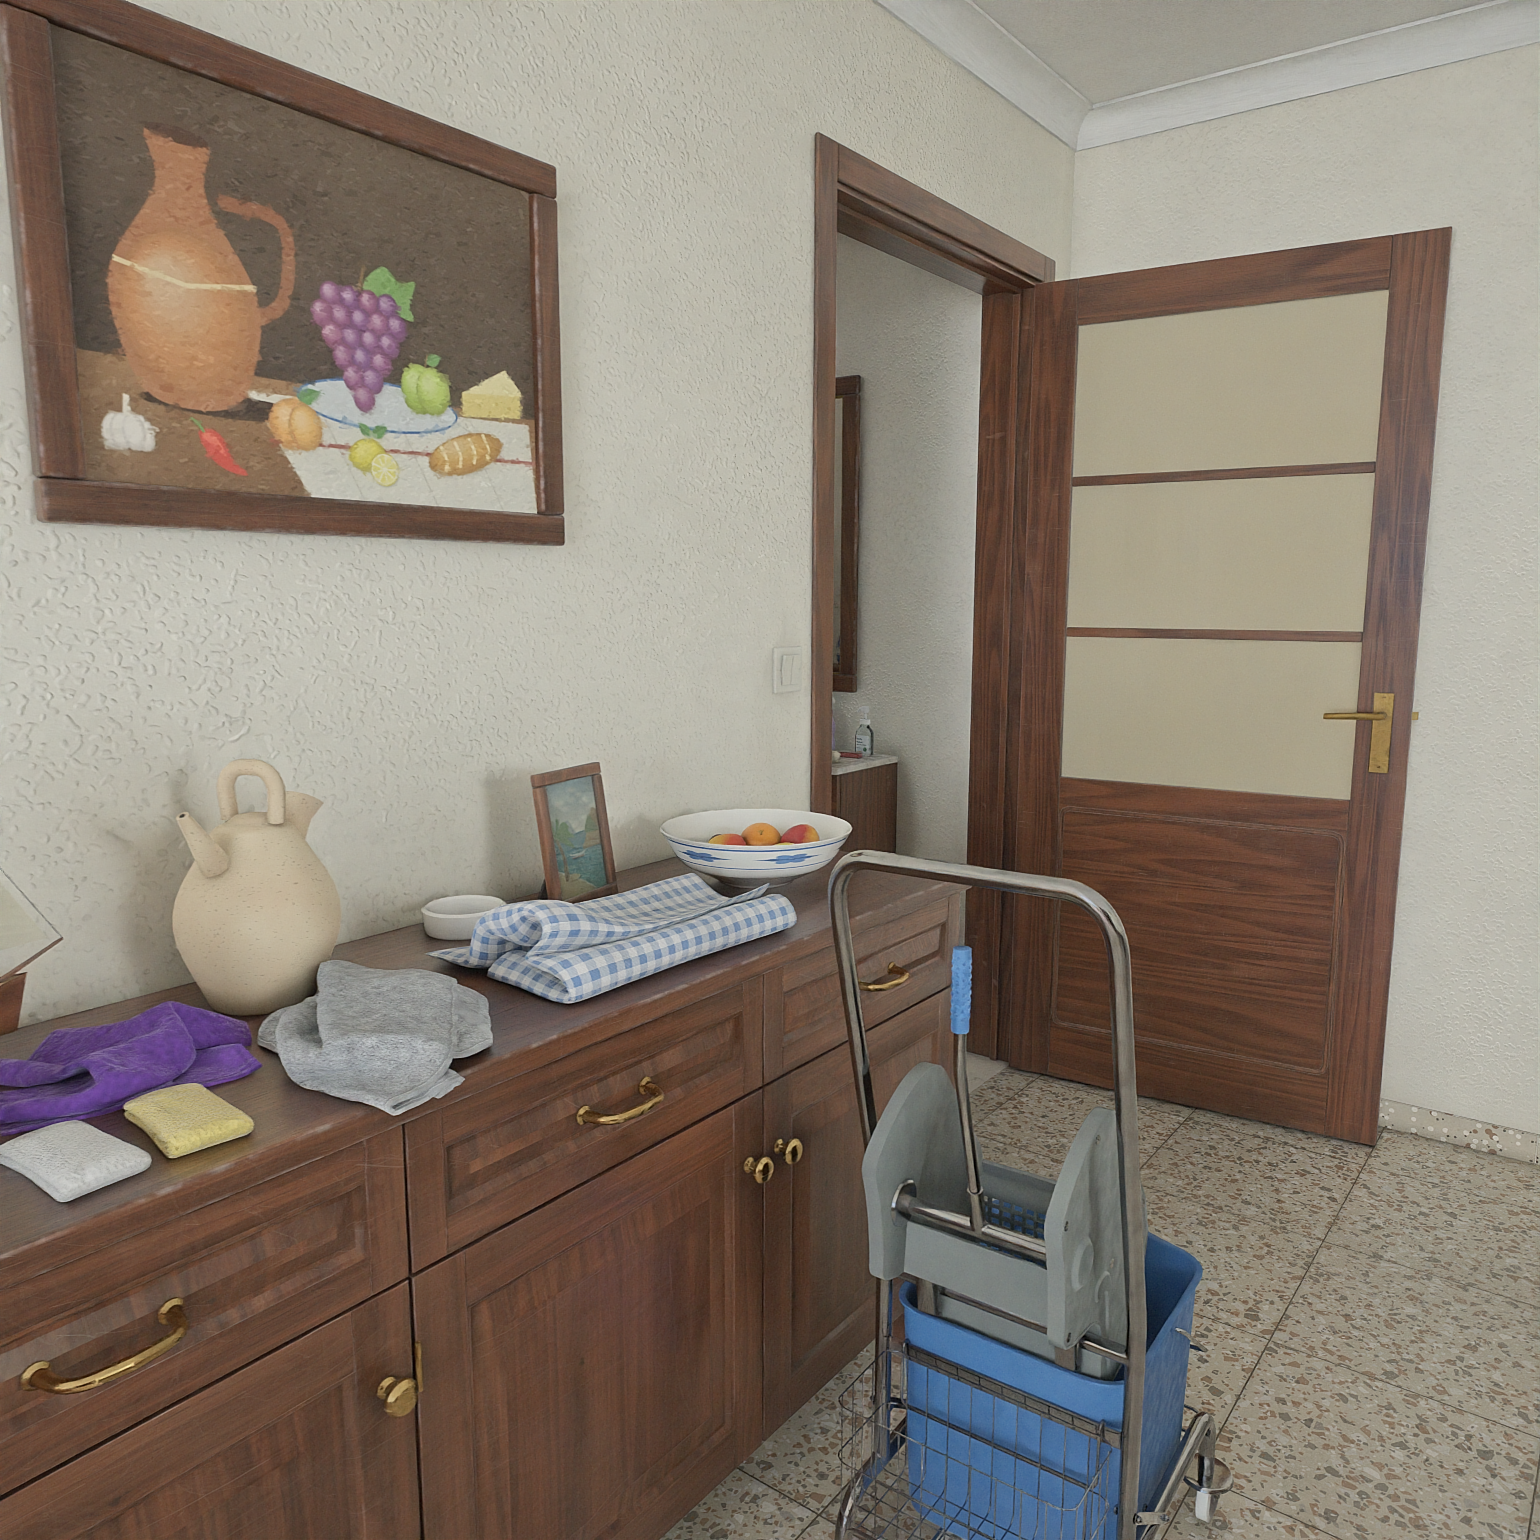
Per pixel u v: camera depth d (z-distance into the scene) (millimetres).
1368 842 2678
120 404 1242
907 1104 1349
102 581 1257
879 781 3520
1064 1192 1195
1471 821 2685
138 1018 1112
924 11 2397
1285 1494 1695
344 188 1422
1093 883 3024
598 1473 1332
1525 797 2616
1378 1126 2873
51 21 1154
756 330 2089
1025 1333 1375
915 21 2388
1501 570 2593
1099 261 3047
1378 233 2660
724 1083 1452
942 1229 1457
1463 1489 1705
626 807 1935
